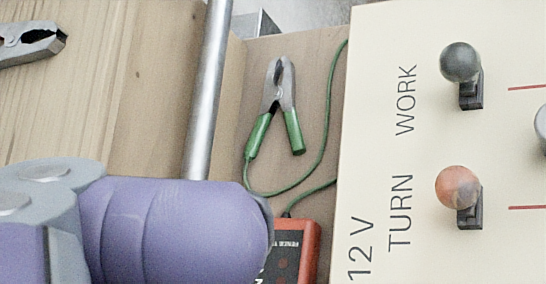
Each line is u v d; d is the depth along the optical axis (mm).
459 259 433
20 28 443
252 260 112
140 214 112
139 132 479
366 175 476
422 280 437
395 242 452
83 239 112
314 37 598
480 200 433
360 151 484
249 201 116
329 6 1271
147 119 488
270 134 582
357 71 508
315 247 518
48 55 436
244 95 606
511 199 433
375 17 518
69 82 424
